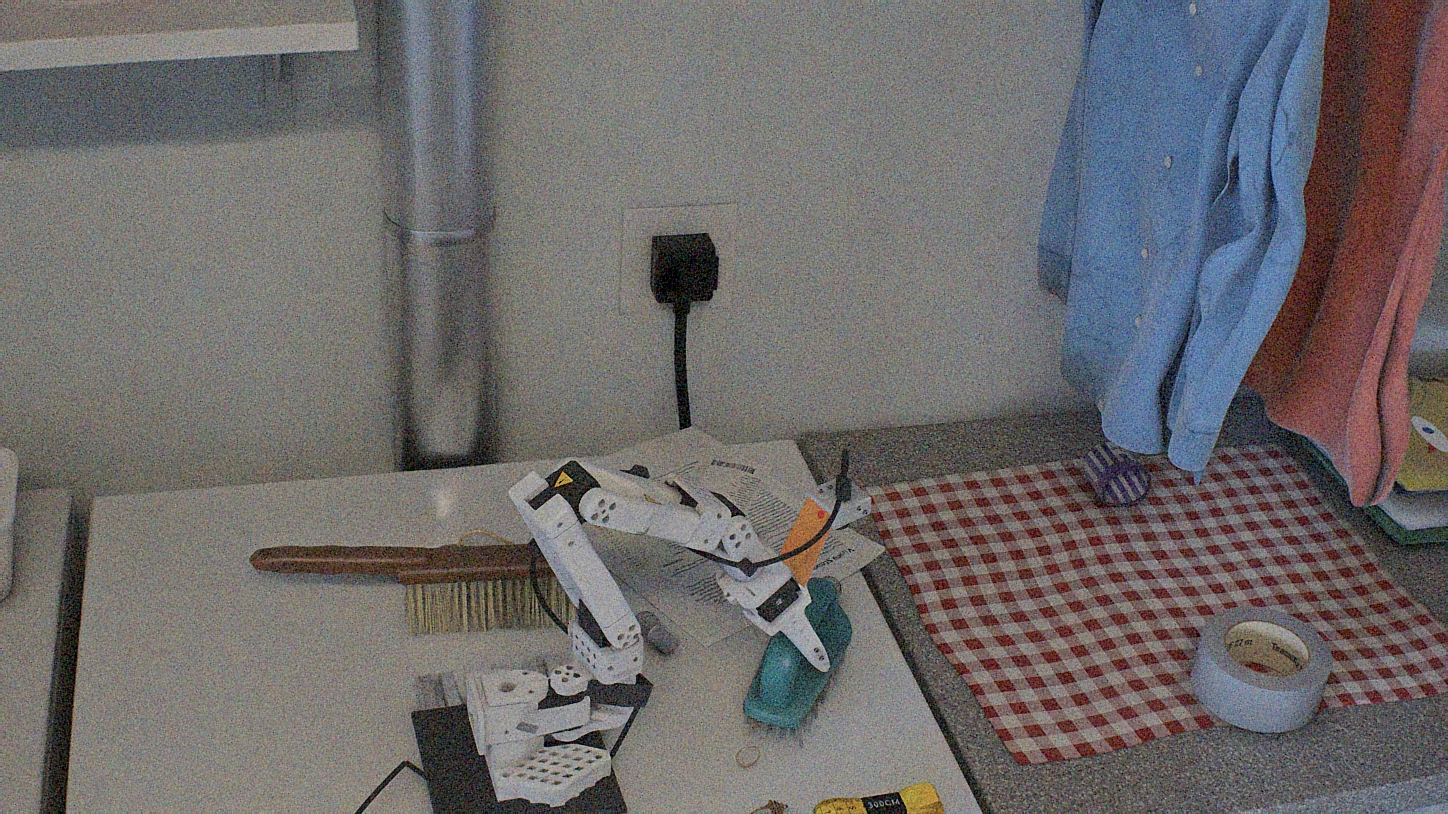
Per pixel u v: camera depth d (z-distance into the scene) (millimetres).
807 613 1372
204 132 1554
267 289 1651
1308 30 1211
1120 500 1768
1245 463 1861
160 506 1586
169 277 1620
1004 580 1662
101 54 1196
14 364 1626
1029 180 1786
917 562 1678
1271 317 1331
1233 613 1553
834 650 1409
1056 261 1654
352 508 1602
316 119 1574
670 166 1684
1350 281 1507
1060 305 1878
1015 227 1812
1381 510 1768
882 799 1287
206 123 1550
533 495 1164
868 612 1514
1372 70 1445
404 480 1646
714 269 1708
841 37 1654
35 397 1650
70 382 1651
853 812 1274
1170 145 1452
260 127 1565
